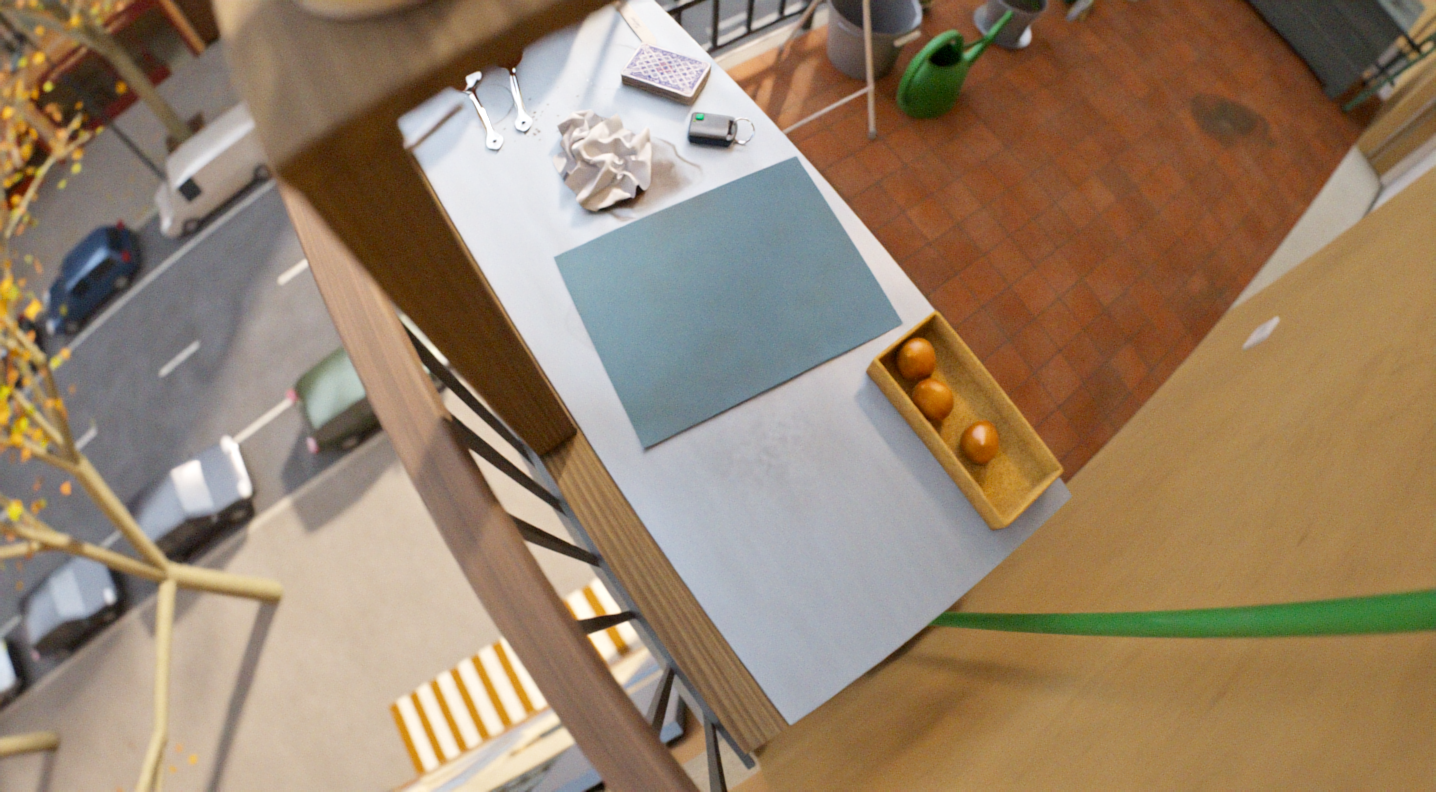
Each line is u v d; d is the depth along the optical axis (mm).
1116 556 841
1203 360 1425
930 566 631
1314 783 239
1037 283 1663
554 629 451
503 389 481
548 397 546
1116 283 1671
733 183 752
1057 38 1946
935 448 648
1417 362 492
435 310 347
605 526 640
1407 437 421
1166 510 834
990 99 1845
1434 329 500
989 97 1847
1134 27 1996
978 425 634
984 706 718
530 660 444
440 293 337
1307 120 1927
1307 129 1912
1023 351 1606
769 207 743
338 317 518
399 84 204
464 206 742
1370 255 882
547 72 801
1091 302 1651
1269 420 769
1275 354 973
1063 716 557
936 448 646
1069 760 476
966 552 635
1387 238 857
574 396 678
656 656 1401
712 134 757
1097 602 752
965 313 1633
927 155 1772
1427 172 882
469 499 477
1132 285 1671
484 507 476
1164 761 374
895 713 911
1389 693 241
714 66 805
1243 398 944
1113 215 1737
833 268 722
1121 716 477
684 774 437
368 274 288
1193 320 1644
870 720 954
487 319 389
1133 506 970
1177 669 472
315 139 198
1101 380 1586
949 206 1725
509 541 469
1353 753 231
